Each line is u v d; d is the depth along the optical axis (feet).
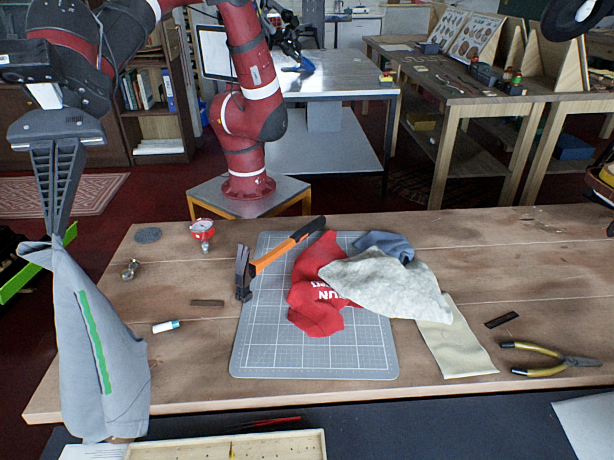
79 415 1.916
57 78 1.554
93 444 1.965
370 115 14.320
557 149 8.073
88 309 1.617
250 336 2.432
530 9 17.941
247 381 2.178
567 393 2.167
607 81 7.271
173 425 2.041
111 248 7.578
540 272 2.925
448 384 2.147
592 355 2.298
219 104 3.884
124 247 3.263
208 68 4.197
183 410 2.109
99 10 2.551
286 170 8.695
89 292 1.627
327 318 2.473
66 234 6.644
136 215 8.601
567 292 2.742
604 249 3.153
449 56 9.767
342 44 16.363
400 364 2.259
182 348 2.376
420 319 2.485
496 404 2.116
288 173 8.580
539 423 2.027
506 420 2.041
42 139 1.676
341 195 9.244
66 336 1.688
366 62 9.959
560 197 9.017
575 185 9.500
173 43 9.652
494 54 8.644
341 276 2.797
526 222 3.501
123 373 1.813
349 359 2.278
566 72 6.687
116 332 1.786
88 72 1.833
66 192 1.586
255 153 4.486
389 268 2.740
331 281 2.721
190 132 11.168
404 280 2.632
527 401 2.129
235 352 2.331
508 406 2.106
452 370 2.213
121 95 10.142
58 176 1.611
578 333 2.436
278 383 2.165
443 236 3.334
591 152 7.986
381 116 14.203
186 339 2.434
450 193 9.186
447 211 3.678
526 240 3.270
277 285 2.824
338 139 10.254
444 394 2.187
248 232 3.426
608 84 7.150
